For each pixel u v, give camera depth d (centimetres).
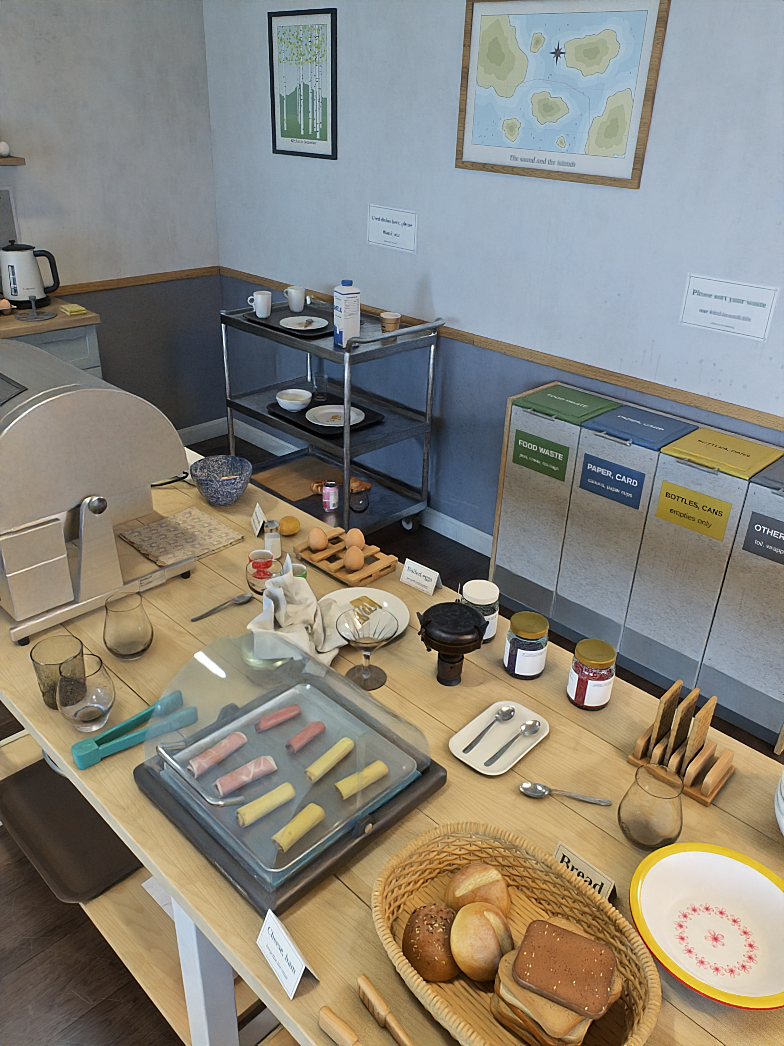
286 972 92.1
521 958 86.8
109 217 357.2
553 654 149.6
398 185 308.8
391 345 293.1
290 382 365.4
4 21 302.8
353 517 330.4
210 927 98.7
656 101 232.4
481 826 105.2
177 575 169.1
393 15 286.1
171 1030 163.2
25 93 316.3
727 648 238.3
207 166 382.2
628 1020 89.2
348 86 310.7
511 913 101.7
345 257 341.2
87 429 142.7
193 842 107.6
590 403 263.0
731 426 247.2
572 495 260.3
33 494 139.7
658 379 259.1
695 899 103.8
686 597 242.6
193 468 197.4
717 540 229.6
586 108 246.5
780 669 228.6
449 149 287.3
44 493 141.1
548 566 276.8
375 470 371.2
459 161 283.6
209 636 150.7
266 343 398.8
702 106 224.2
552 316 279.3
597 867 108.3
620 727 132.8
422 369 330.4
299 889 100.3
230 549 179.4
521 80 258.5
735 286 232.9
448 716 133.6
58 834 175.0
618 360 266.9
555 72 249.8
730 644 237.2
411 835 111.9
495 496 324.3
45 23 312.8
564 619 279.2
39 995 168.5
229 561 174.8
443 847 105.5
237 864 102.5
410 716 133.3
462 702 136.8
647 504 241.9
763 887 102.1
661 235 243.7
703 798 118.2
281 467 370.5
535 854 101.9
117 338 380.1
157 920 158.3
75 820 178.5
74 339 307.7
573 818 115.6
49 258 311.3
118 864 168.8
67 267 351.7
